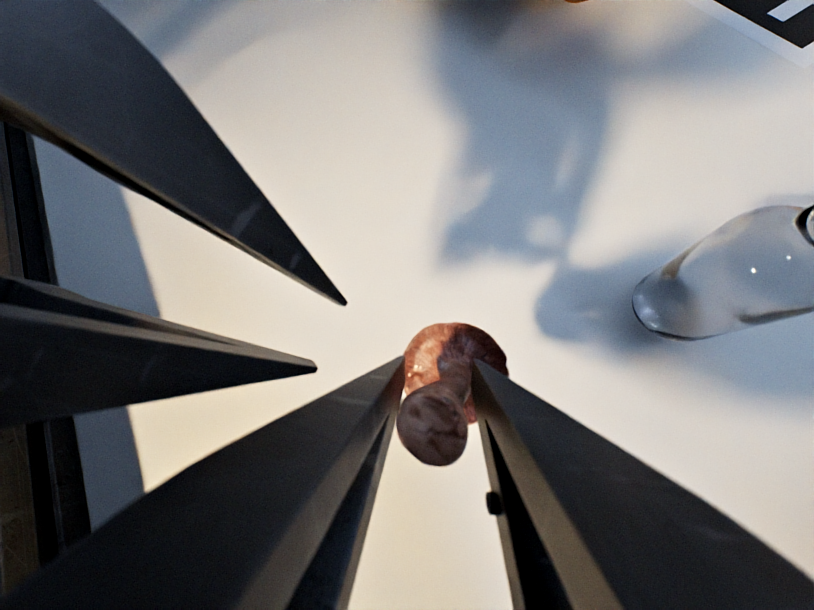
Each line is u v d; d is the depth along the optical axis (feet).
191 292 0.737
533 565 0.184
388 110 0.819
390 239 0.698
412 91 0.826
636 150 0.672
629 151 0.674
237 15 1.055
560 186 0.674
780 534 0.451
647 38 0.760
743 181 0.616
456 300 0.631
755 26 0.722
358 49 0.910
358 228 0.721
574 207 0.654
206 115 0.923
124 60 0.166
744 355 0.525
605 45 0.774
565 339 0.576
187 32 1.070
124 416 0.665
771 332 0.529
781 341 0.523
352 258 0.698
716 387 0.517
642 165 0.660
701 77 0.703
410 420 0.238
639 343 0.555
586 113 0.721
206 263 0.757
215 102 0.935
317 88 0.886
